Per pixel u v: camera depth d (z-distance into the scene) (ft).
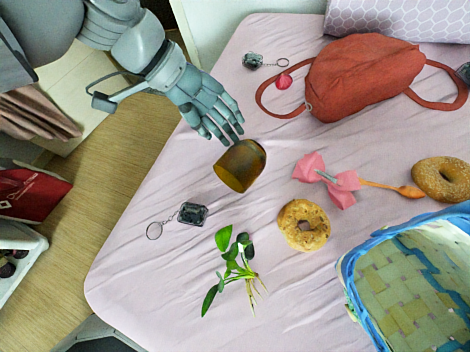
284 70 1.592
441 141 1.140
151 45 0.656
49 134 3.418
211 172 1.283
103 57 3.862
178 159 1.372
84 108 3.970
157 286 1.038
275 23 1.899
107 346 1.817
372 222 1.013
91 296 1.094
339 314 0.874
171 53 0.715
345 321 0.859
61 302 2.848
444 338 0.771
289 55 1.666
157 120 4.160
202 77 0.872
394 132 1.193
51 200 3.458
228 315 0.932
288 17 1.910
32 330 2.746
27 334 2.734
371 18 1.379
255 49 1.773
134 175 3.630
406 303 0.843
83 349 1.837
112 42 0.662
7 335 2.770
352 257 0.620
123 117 4.371
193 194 1.232
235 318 0.922
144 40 0.634
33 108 3.197
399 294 0.857
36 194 3.220
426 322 0.806
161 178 1.328
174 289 1.020
